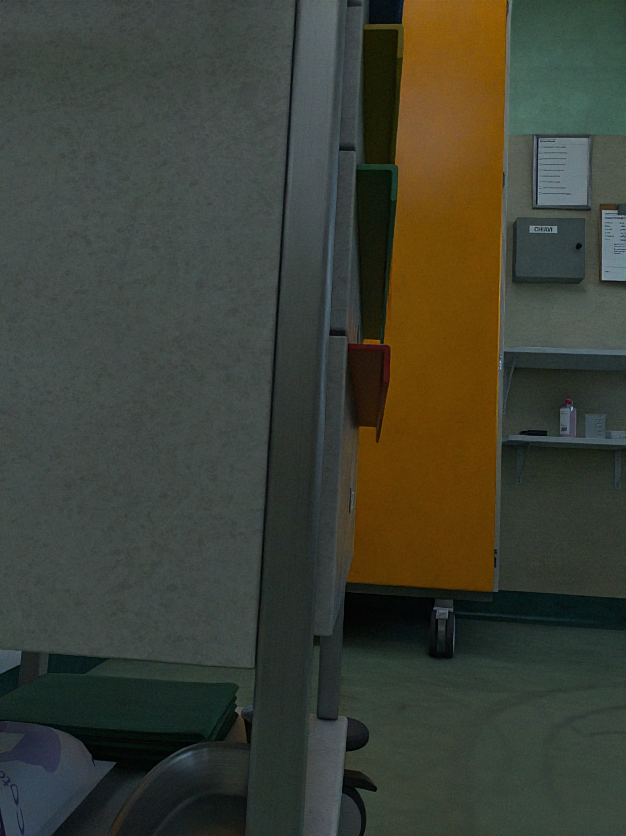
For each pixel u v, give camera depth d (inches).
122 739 25.09
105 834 20.34
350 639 77.85
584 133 105.95
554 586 98.22
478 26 79.13
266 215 13.90
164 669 61.06
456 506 72.81
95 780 22.16
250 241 13.86
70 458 13.66
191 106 14.34
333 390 14.53
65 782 20.88
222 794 23.28
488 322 74.87
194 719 26.26
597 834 34.69
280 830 12.44
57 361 13.94
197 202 14.07
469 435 73.58
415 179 77.61
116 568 13.31
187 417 13.54
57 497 13.59
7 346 14.08
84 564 13.38
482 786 39.76
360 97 16.09
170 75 14.48
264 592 13.01
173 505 13.35
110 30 14.74
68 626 13.26
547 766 43.33
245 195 13.99
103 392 13.77
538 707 55.77
